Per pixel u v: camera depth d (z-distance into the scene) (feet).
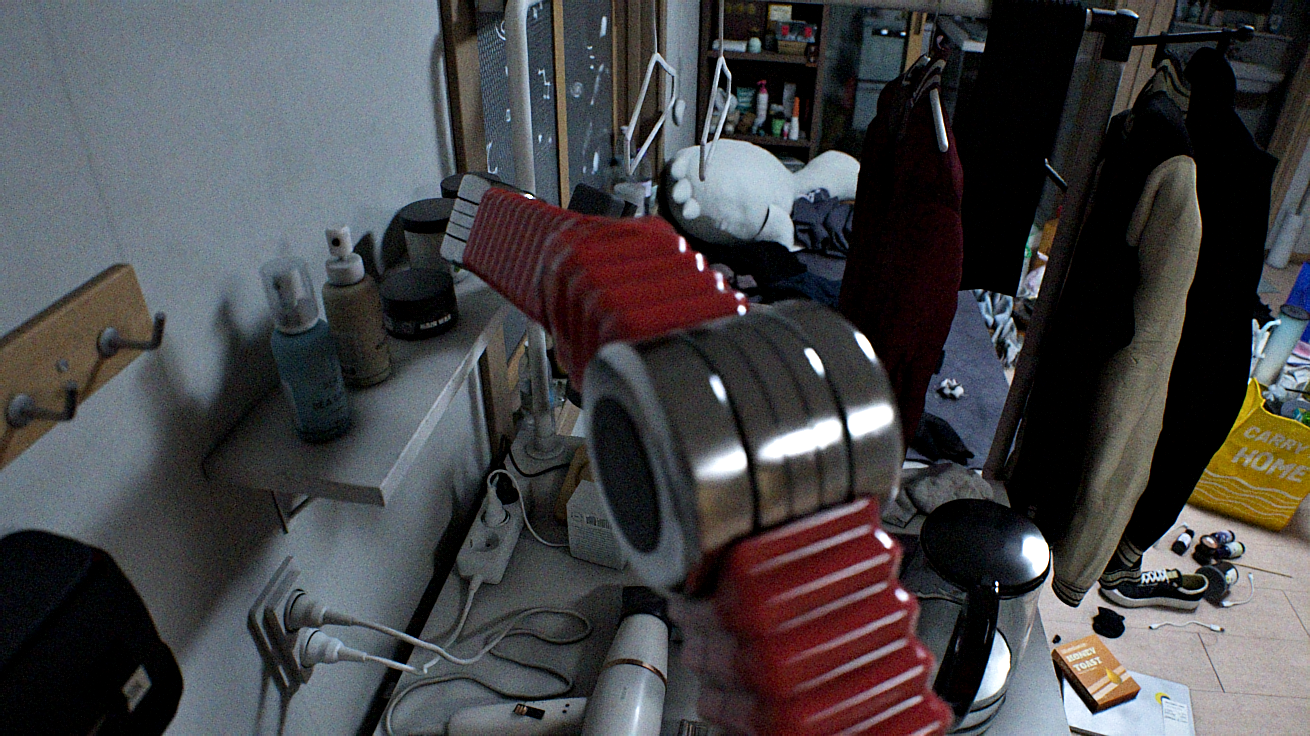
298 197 2.118
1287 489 6.691
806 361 0.973
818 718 0.901
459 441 3.604
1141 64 11.245
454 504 3.614
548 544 3.475
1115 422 3.294
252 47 1.820
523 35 2.885
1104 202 3.105
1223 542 6.810
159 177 1.580
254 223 1.936
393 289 2.272
